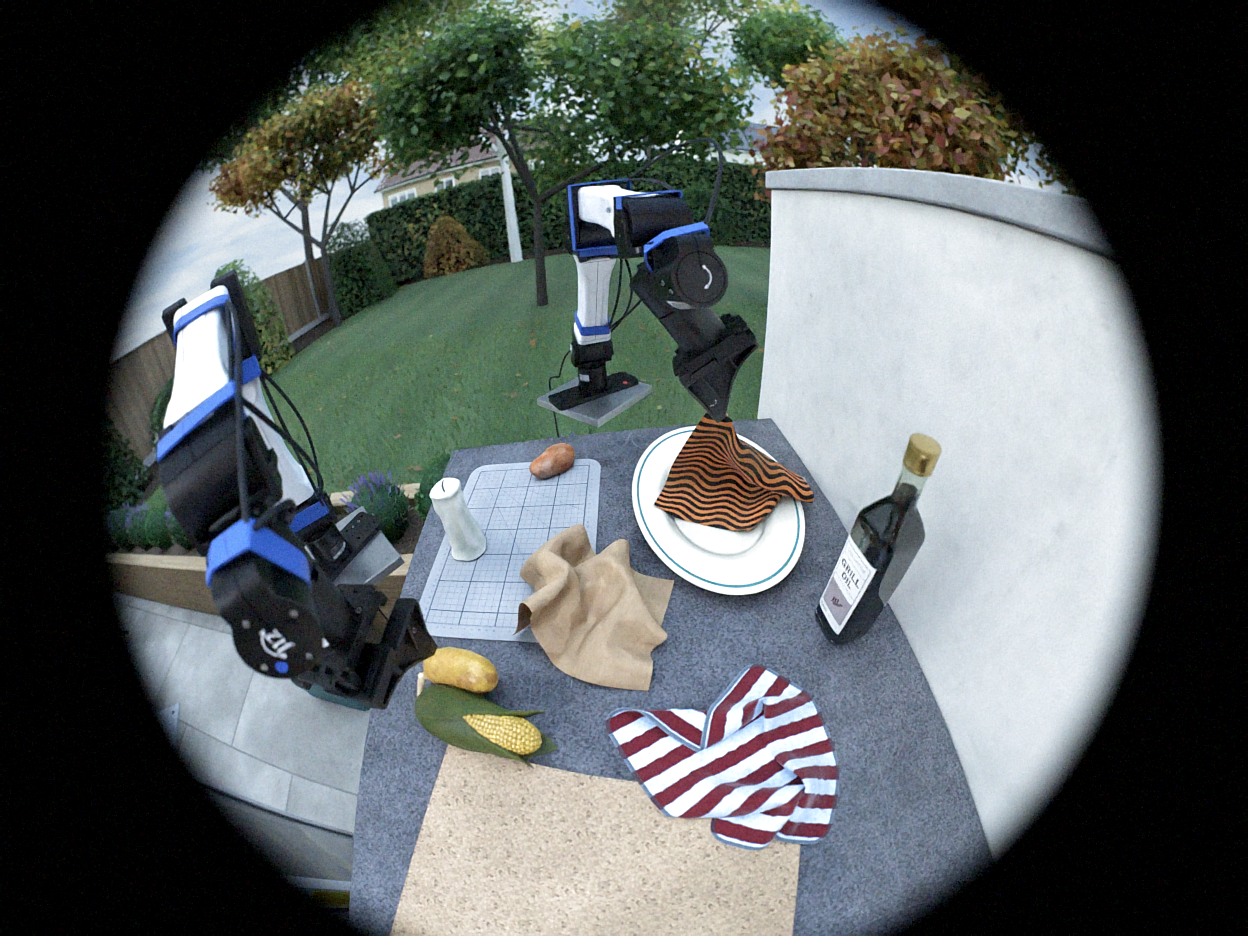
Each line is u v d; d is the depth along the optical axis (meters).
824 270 0.509
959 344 0.287
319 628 0.161
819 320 0.559
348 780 0.868
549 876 0.226
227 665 1.107
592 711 0.375
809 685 0.374
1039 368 0.193
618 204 0.373
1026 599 0.216
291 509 0.198
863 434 0.492
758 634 0.436
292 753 0.884
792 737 0.328
